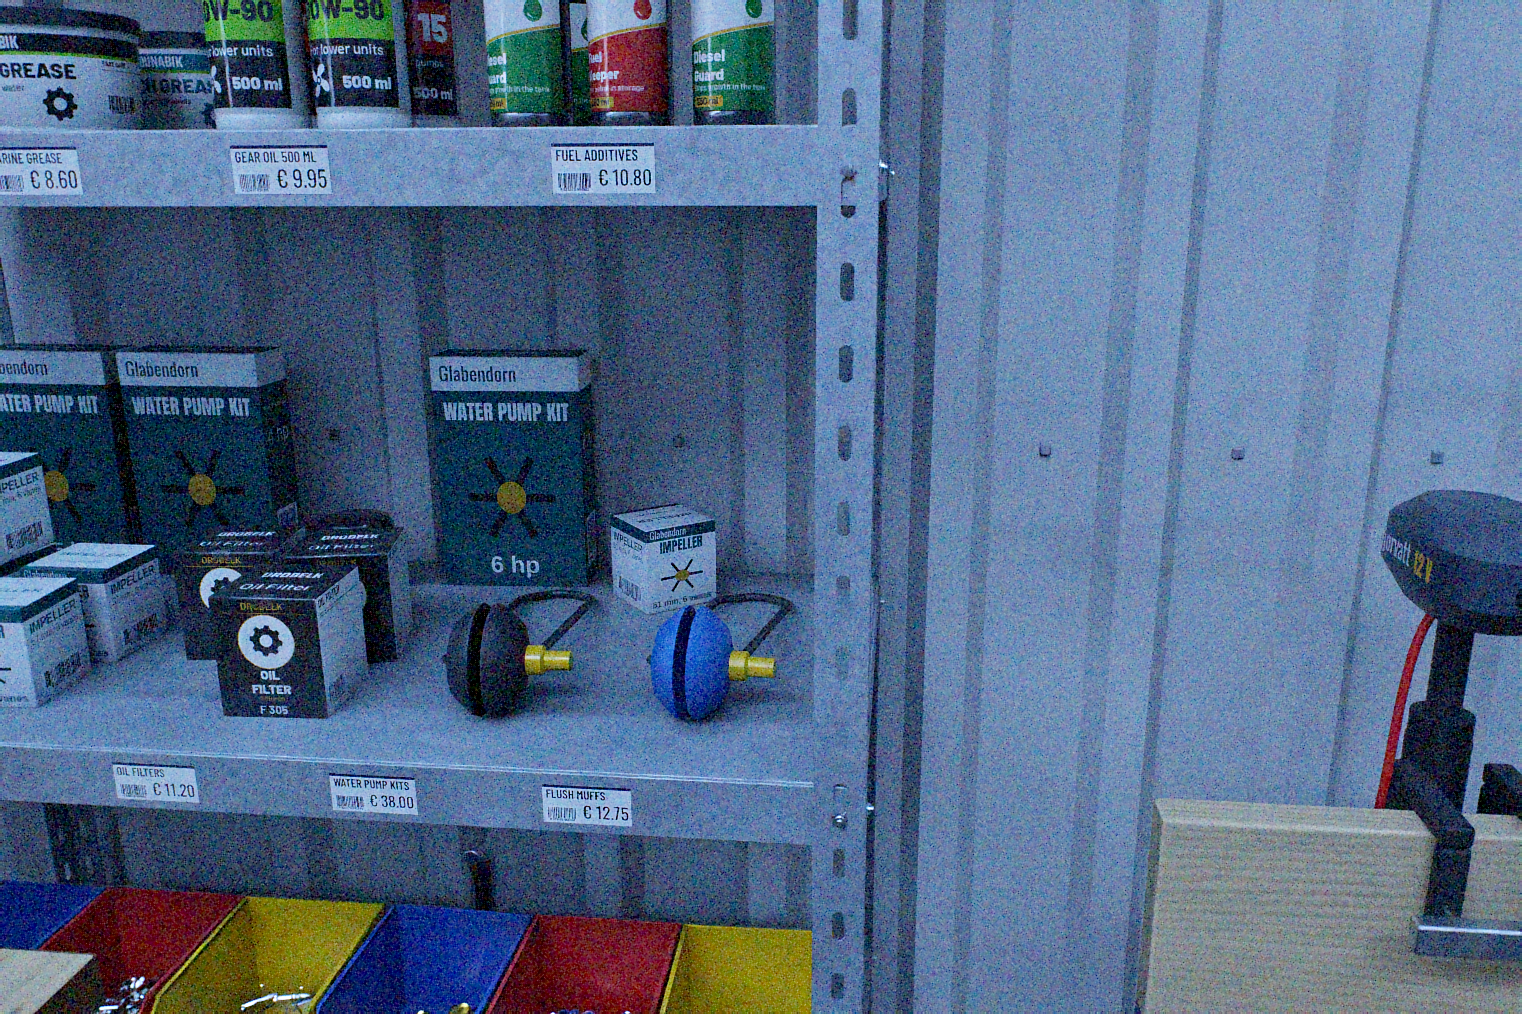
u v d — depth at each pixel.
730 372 1.304
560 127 0.744
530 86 0.795
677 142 0.735
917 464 1.301
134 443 1.261
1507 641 1.260
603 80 0.791
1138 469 1.254
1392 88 1.133
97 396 1.251
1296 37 1.161
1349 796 1.359
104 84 0.852
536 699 0.981
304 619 0.925
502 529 1.242
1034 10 1.179
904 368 1.286
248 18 0.810
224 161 0.769
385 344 1.308
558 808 0.867
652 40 0.785
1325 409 1.223
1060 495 1.304
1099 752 1.346
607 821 0.865
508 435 1.215
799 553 1.341
